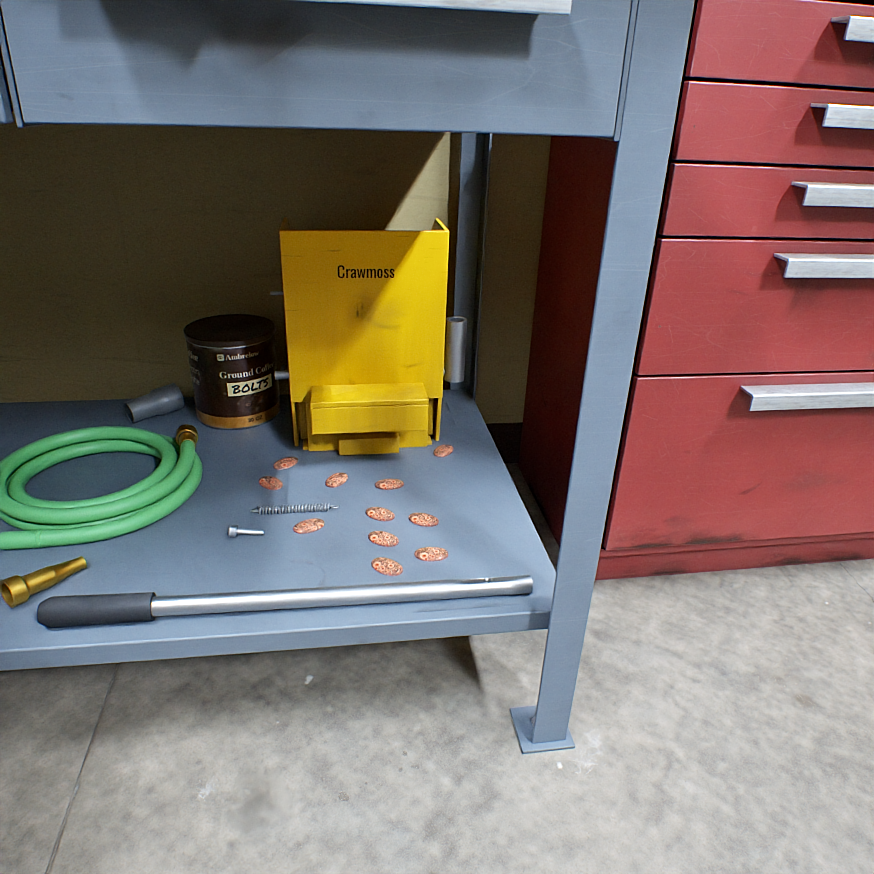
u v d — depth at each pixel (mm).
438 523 953
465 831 759
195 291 1252
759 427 1006
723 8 738
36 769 805
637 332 617
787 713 921
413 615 785
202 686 930
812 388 969
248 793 791
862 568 1217
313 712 898
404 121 500
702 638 1046
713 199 836
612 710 918
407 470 1082
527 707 912
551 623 768
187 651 747
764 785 821
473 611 794
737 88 779
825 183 837
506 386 1438
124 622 748
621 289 595
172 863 714
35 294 1211
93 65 455
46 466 1028
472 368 1347
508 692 940
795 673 986
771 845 753
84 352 1272
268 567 853
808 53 773
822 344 956
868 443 1052
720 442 1008
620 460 1002
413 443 1148
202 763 823
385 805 784
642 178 553
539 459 1346
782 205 853
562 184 1152
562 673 808
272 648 763
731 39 754
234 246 1226
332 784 805
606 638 1040
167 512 937
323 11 460
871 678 981
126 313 1251
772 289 905
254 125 487
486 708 914
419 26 473
